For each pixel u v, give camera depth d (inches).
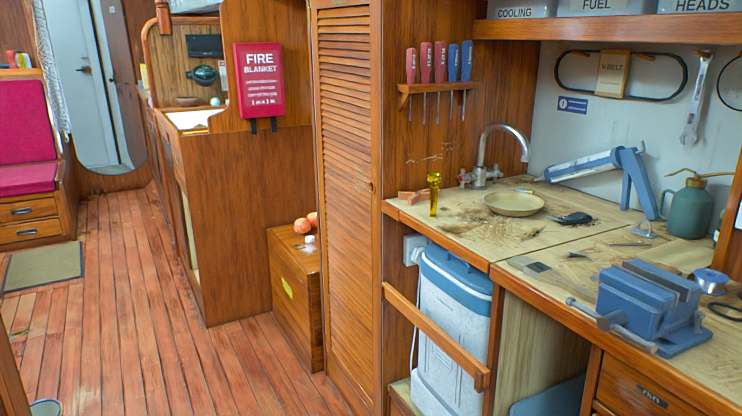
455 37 49.92
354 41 51.62
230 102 81.49
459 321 44.95
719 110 40.33
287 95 85.67
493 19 47.70
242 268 91.61
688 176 43.44
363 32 49.45
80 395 75.22
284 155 88.76
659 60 43.96
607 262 37.56
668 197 45.36
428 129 51.79
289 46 83.26
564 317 31.60
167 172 110.45
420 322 48.48
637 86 46.19
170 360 83.07
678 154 43.89
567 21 40.17
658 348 26.77
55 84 139.04
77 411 72.05
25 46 146.62
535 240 41.55
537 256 38.62
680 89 42.12
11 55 136.48
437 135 52.57
